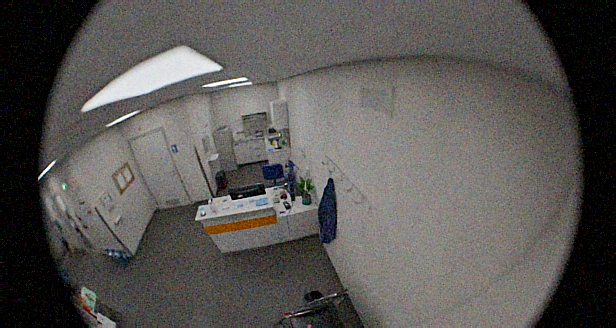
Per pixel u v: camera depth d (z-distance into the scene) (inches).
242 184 165.13
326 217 70.00
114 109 19.78
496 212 10.71
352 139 44.83
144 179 102.31
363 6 7.14
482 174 12.92
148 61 8.23
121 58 4.53
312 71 62.86
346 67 38.51
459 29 5.43
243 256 91.94
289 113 130.86
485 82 9.52
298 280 79.49
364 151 40.23
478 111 11.90
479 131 12.48
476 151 13.46
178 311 47.86
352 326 53.75
